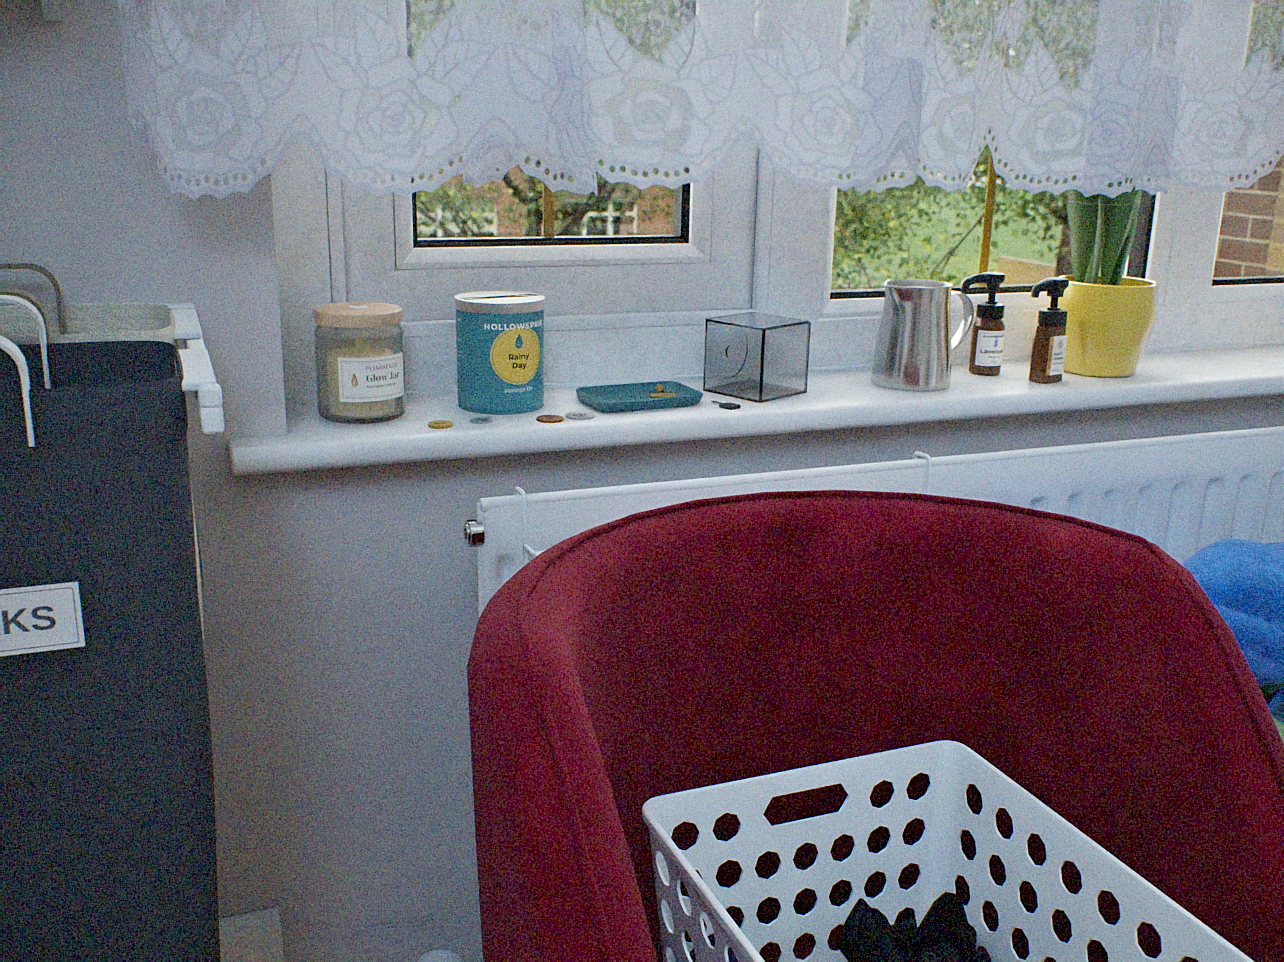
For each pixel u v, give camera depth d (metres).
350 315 1.110
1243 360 1.556
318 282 1.198
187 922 0.811
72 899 0.778
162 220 1.013
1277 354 1.603
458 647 1.214
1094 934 0.834
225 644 1.128
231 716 1.149
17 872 0.760
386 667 1.192
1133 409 1.446
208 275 1.038
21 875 0.761
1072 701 0.943
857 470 1.230
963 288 1.400
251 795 1.177
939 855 0.983
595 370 1.327
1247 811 0.825
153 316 0.993
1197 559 1.173
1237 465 1.414
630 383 1.282
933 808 0.976
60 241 0.990
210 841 0.807
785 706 1.012
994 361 1.419
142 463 0.716
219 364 1.060
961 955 0.860
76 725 0.746
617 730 0.899
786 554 0.984
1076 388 1.368
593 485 1.219
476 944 1.315
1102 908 0.943
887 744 1.024
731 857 0.912
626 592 0.892
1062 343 1.383
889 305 1.331
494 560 1.111
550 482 1.202
